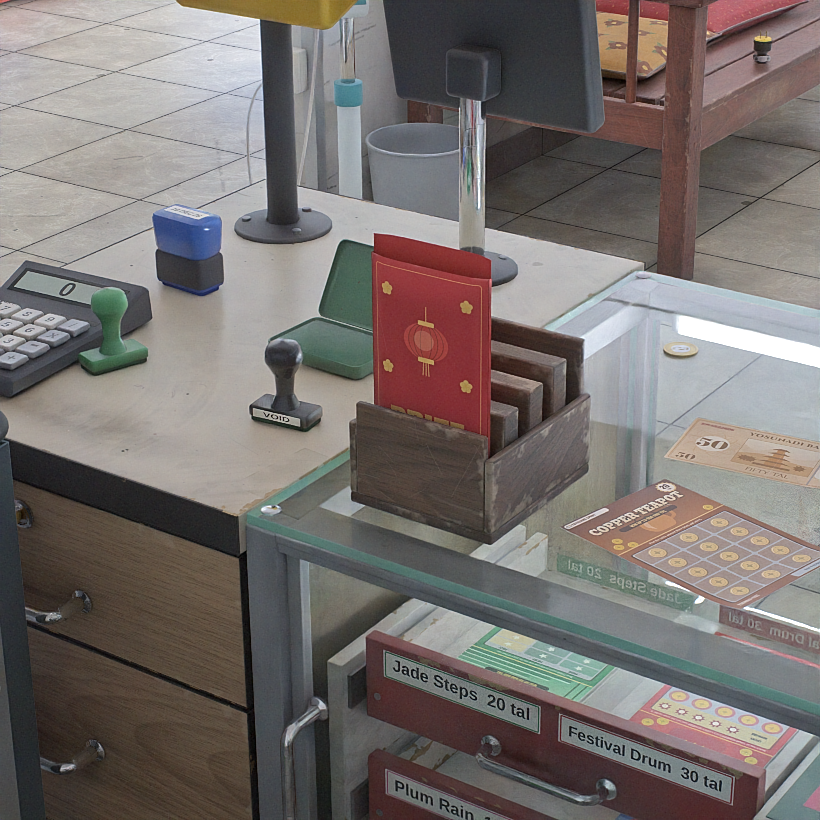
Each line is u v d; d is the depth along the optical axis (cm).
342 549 128.1
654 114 402.3
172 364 154.3
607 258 174.4
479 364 124.3
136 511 137.2
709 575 123.9
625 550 126.9
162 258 167.9
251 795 142.0
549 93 163.4
